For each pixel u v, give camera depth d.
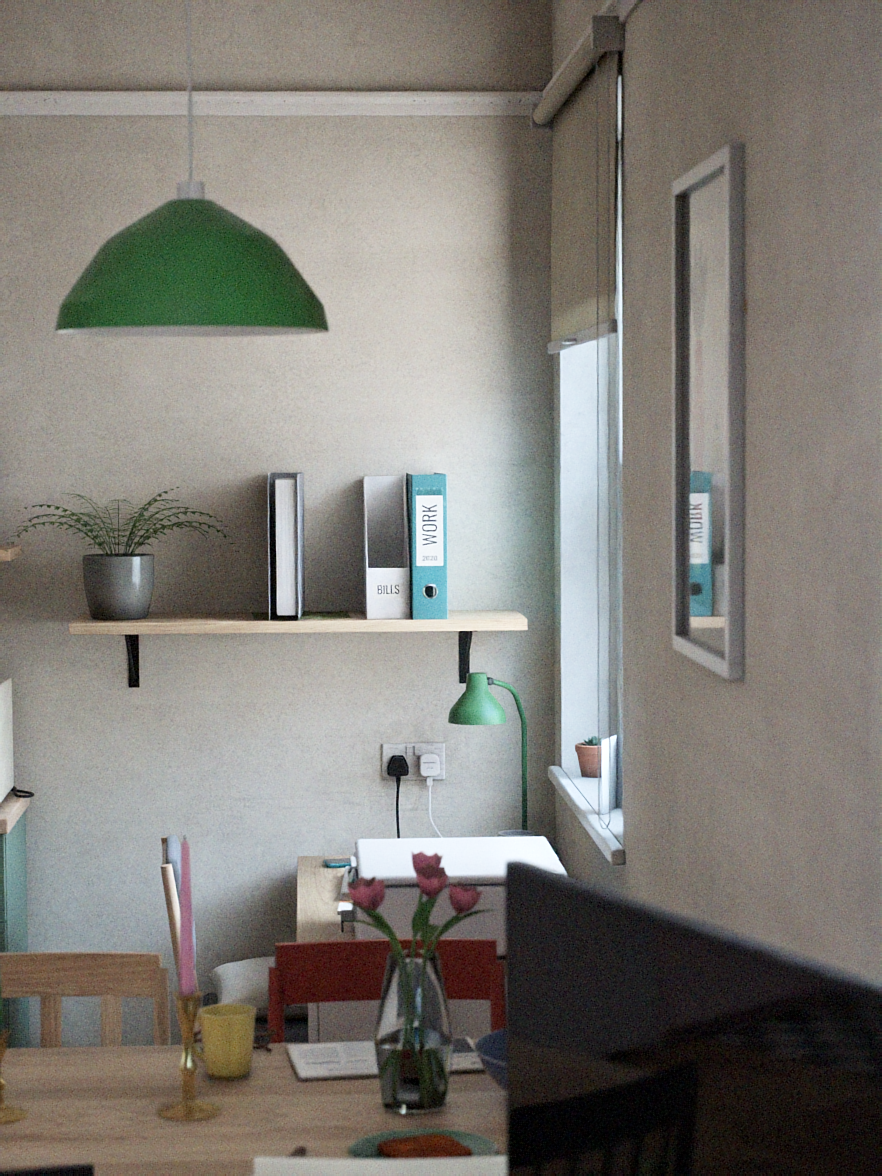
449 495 5.814
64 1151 3.386
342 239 5.763
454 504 5.816
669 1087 2.234
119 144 5.721
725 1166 2.148
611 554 5.694
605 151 4.664
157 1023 4.148
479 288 5.788
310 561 5.806
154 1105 3.615
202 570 5.793
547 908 2.444
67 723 5.798
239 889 5.845
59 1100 3.647
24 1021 5.715
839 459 2.727
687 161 3.773
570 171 5.269
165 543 5.784
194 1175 3.271
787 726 3.037
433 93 5.729
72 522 5.769
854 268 2.644
